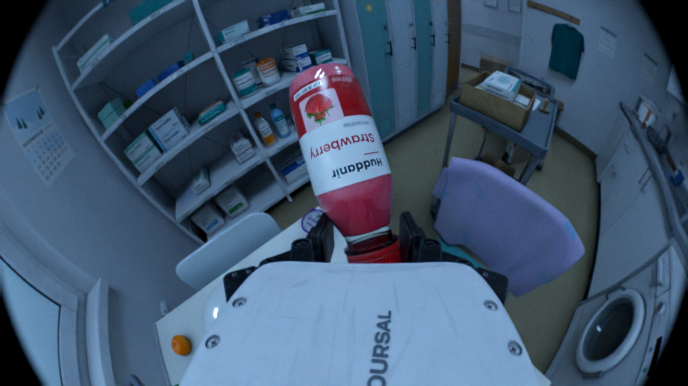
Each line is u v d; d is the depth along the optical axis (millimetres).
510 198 420
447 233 679
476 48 2667
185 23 704
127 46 435
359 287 63
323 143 119
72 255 218
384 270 73
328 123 117
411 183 1530
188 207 1101
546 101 565
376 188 121
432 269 71
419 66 1493
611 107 663
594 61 607
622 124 517
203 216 1293
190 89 1003
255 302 56
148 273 619
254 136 1139
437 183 658
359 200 120
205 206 1280
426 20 1211
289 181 1576
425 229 1262
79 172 351
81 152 375
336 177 119
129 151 703
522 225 417
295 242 114
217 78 1086
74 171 317
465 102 651
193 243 1263
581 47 653
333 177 120
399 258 135
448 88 2240
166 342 352
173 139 873
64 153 253
